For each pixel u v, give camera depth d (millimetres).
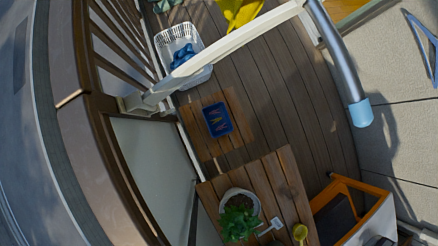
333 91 1484
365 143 1338
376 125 1151
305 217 664
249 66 1417
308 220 665
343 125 1485
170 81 358
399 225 933
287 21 1463
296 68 1454
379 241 659
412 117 779
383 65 900
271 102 1424
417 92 691
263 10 1446
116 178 223
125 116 404
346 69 208
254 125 1407
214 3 1407
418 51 587
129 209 219
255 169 649
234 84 1402
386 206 726
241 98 1404
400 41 687
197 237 542
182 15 1380
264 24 256
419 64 613
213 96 986
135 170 363
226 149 985
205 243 589
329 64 1459
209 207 630
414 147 801
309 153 1444
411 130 808
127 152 362
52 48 208
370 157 1310
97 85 304
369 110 203
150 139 562
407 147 869
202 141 974
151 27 1353
